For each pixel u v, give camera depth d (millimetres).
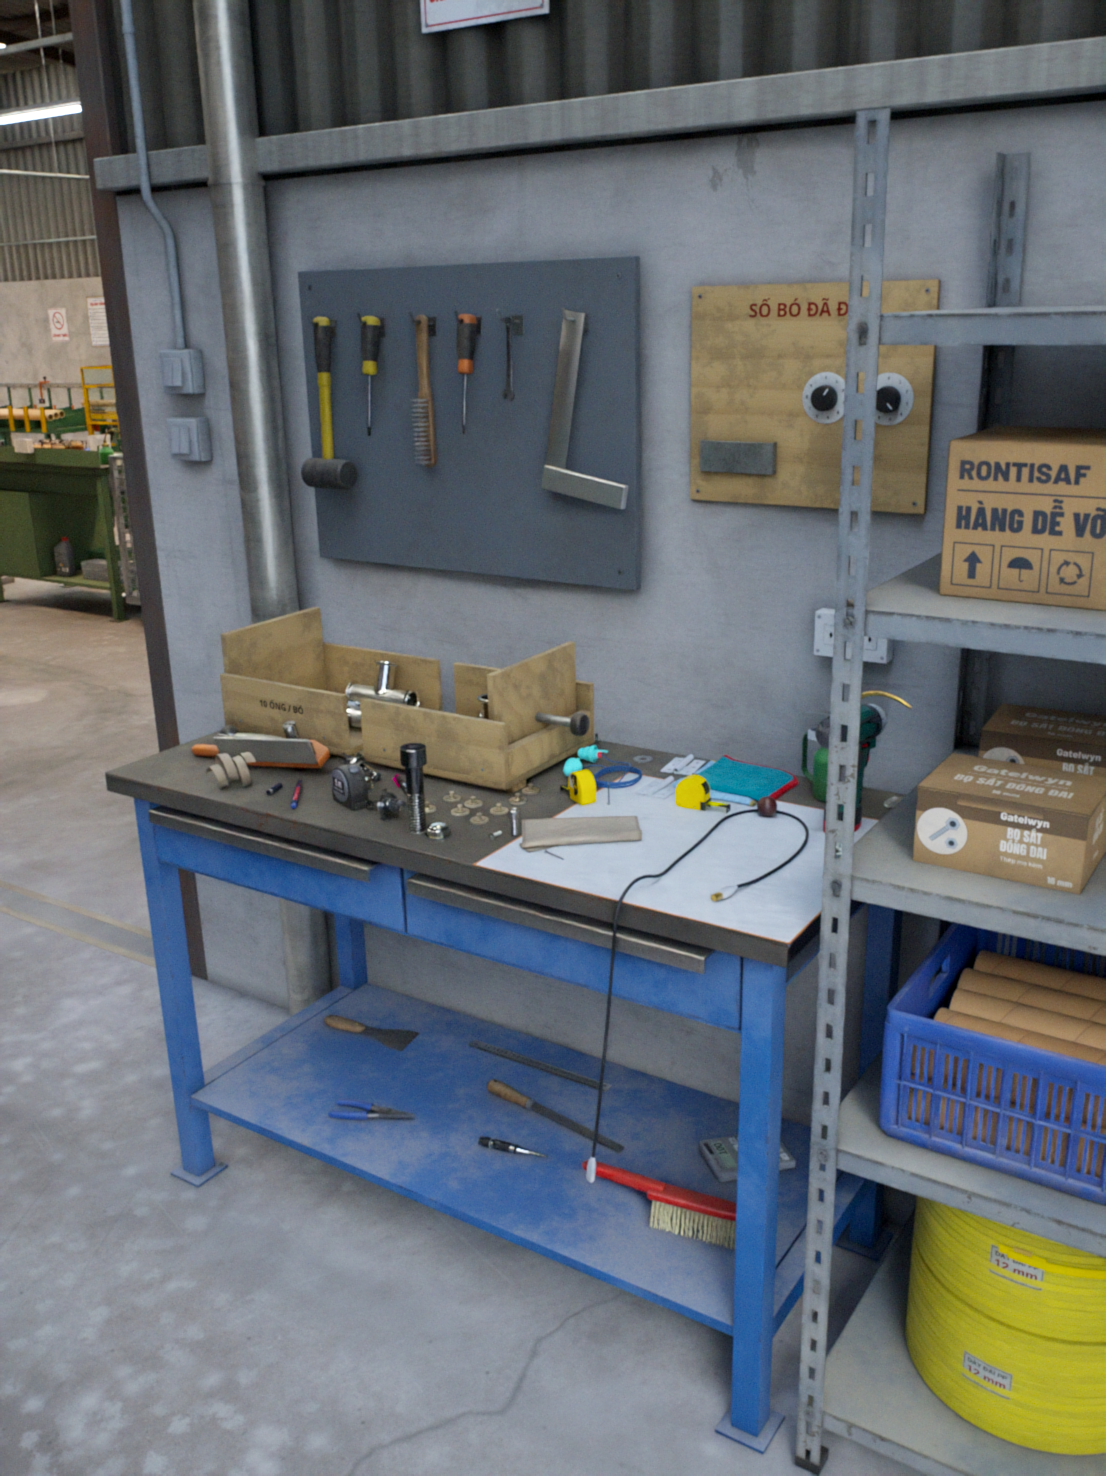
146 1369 2119
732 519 2199
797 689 2220
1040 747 1769
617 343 2180
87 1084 2915
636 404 2197
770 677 2242
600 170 2154
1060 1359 1728
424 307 2371
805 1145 2333
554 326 2236
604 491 2228
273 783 2254
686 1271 2036
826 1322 1809
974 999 1826
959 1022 1773
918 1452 1788
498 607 2517
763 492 2140
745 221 2046
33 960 3485
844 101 1868
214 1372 2111
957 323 1355
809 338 2028
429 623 2622
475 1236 2408
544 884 1843
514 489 2374
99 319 11989
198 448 2791
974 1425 1827
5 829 4385
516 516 2388
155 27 2617
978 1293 1768
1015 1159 1645
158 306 2790
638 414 2208
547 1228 2140
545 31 2166
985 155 1832
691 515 2239
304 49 2409
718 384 2131
